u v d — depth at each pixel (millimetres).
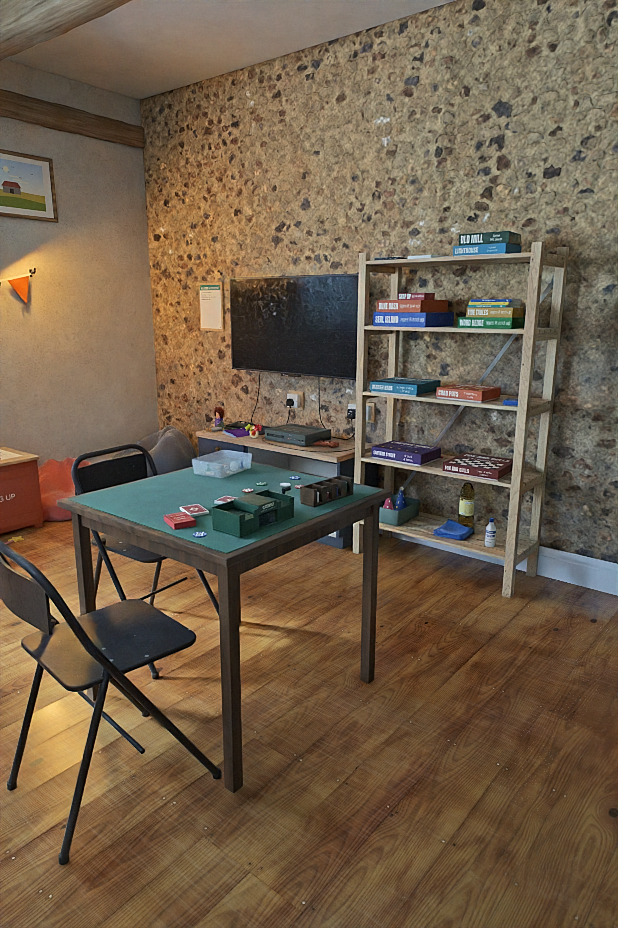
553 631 2759
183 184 4481
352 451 3615
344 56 3517
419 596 3081
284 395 4260
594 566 3148
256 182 4072
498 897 1529
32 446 4380
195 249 4524
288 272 4044
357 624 2810
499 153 3102
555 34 2862
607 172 2831
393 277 3488
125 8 3204
